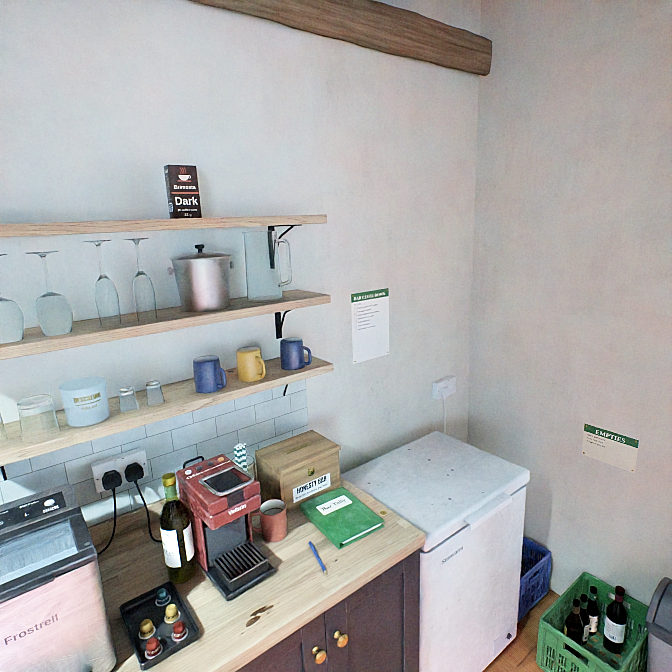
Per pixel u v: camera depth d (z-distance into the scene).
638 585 1.908
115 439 1.345
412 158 1.905
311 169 1.613
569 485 2.075
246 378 1.404
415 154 1.911
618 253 1.744
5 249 1.117
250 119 1.445
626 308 1.756
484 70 1.999
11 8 1.049
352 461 1.984
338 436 1.908
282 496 1.441
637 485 1.840
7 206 1.105
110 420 1.162
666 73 1.531
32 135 1.112
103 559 1.291
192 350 1.453
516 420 2.238
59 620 0.866
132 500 1.406
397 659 1.413
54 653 0.871
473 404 2.433
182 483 1.216
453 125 2.024
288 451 1.526
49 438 1.074
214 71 1.352
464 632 1.675
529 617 2.102
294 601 1.120
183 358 1.440
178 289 1.296
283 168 1.545
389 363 2.025
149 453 1.415
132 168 1.260
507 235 2.100
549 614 1.858
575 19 1.719
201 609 1.108
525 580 2.037
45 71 1.107
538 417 2.139
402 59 1.784
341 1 1.501
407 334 2.067
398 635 1.395
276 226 1.499
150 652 0.983
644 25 1.555
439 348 2.226
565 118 1.810
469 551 1.600
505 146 2.031
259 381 1.405
